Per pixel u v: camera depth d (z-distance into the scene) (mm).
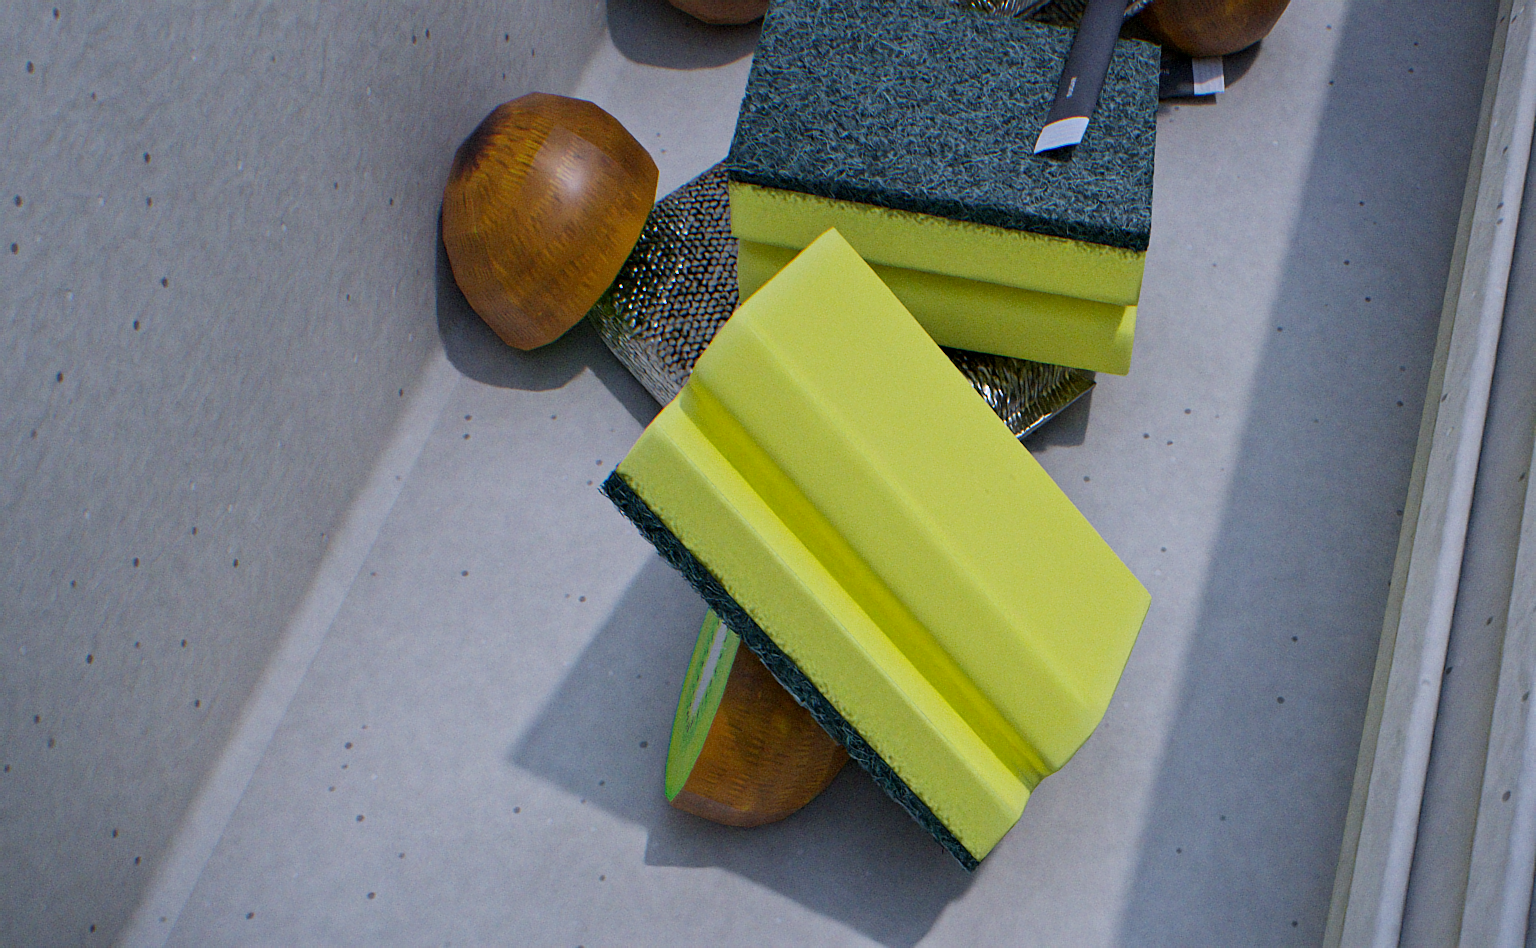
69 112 344
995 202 419
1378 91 543
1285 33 554
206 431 396
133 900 399
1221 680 443
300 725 430
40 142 338
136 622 385
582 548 456
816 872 416
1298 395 486
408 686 436
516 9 489
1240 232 514
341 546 450
